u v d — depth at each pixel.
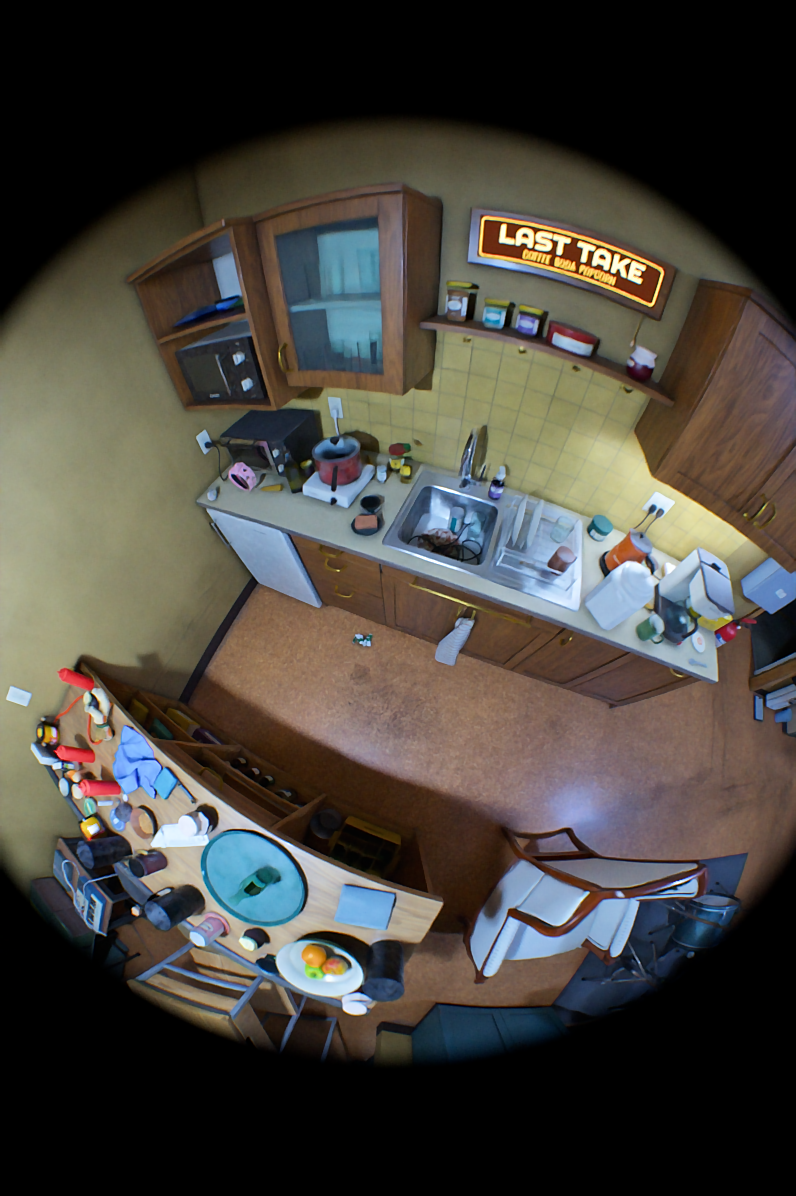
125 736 0.720
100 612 0.940
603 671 1.224
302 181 0.323
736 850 0.752
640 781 1.324
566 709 1.629
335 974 0.348
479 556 1.313
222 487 1.353
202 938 0.335
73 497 0.680
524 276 0.529
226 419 1.276
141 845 0.540
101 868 0.779
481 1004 0.572
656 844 1.056
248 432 1.184
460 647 1.479
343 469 1.144
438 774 1.486
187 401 0.989
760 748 1.167
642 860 0.620
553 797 1.364
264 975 0.338
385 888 0.561
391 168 0.276
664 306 0.357
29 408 0.363
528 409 0.940
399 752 1.555
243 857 0.582
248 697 1.701
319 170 0.283
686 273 0.240
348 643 1.884
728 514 0.553
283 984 0.326
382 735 1.604
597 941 0.535
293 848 0.616
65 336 0.341
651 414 0.653
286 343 0.727
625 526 1.147
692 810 1.111
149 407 0.842
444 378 0.969
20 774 0.457
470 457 1.129
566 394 0.819
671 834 1.063
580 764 1.447
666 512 0.960
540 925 0.455
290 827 0.863
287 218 0.340
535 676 1.600
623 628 0.947
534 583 1.053
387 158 0.239
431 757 1.536
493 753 1.531
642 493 0.969
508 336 0.614
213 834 0.611
